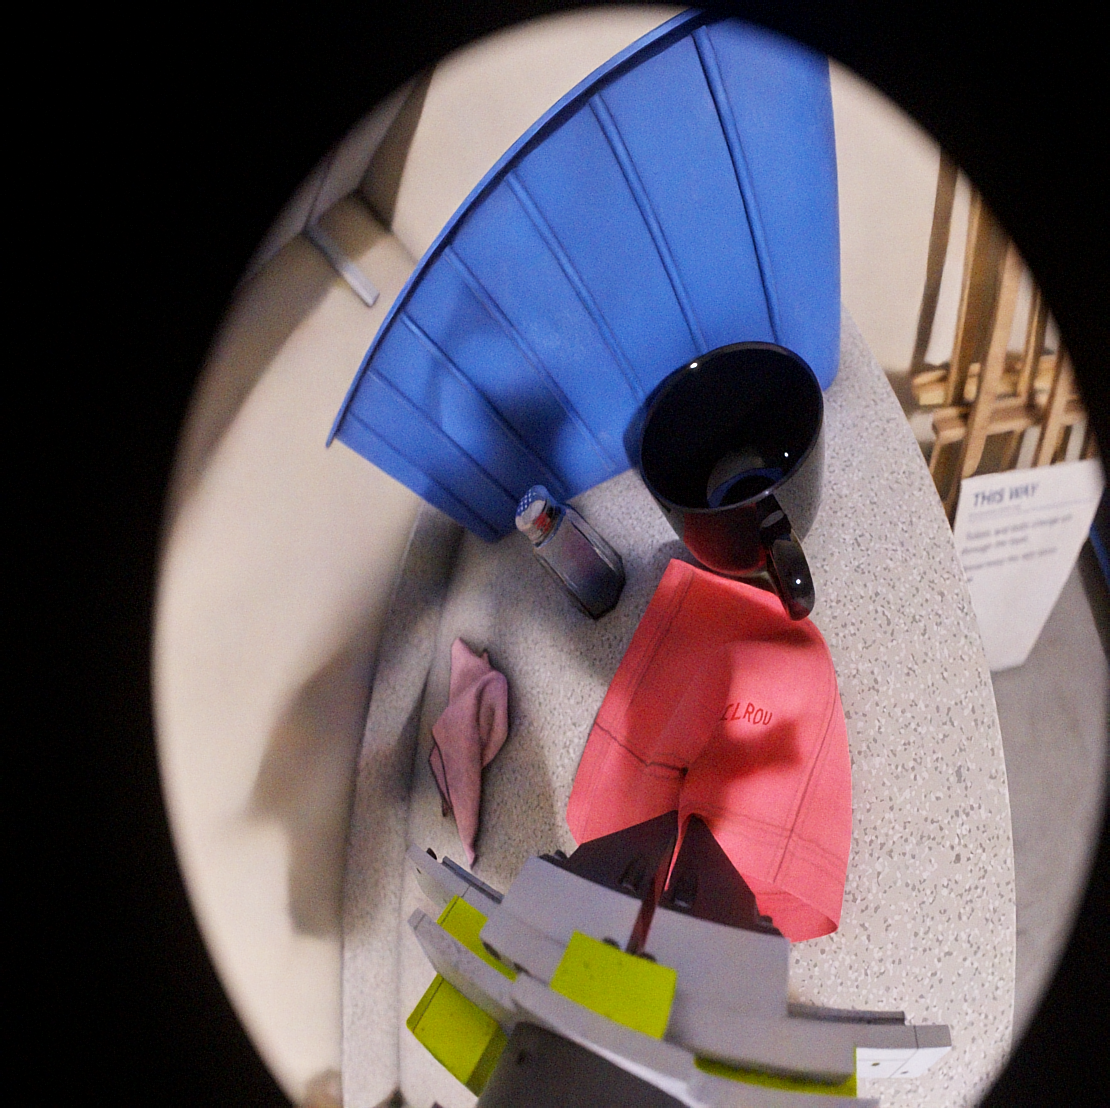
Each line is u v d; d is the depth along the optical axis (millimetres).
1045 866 464
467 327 197
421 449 286
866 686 177
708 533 181
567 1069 52
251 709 223
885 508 196
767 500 156
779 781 164
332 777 304
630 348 224
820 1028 58
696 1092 52
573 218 147
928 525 176
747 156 113
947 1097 80
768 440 235
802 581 154
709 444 251
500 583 396
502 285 176
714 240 156
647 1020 59
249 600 228
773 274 168
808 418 178
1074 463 281
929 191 259
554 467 325
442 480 325
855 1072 53
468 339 205
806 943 153
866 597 190
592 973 68
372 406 232
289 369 253
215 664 189
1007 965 88
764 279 170
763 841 159
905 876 136
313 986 220
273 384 236
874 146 247
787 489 154
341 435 248
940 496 761
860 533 202
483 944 83
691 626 243
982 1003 89
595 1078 51
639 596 282
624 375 244
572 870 107
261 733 231
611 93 92
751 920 91
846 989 133
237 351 185
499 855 279
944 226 287
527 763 292
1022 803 555
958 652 150
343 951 256
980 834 118
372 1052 244
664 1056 53
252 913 183
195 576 169
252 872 194
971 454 396
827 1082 52
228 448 194
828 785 158
